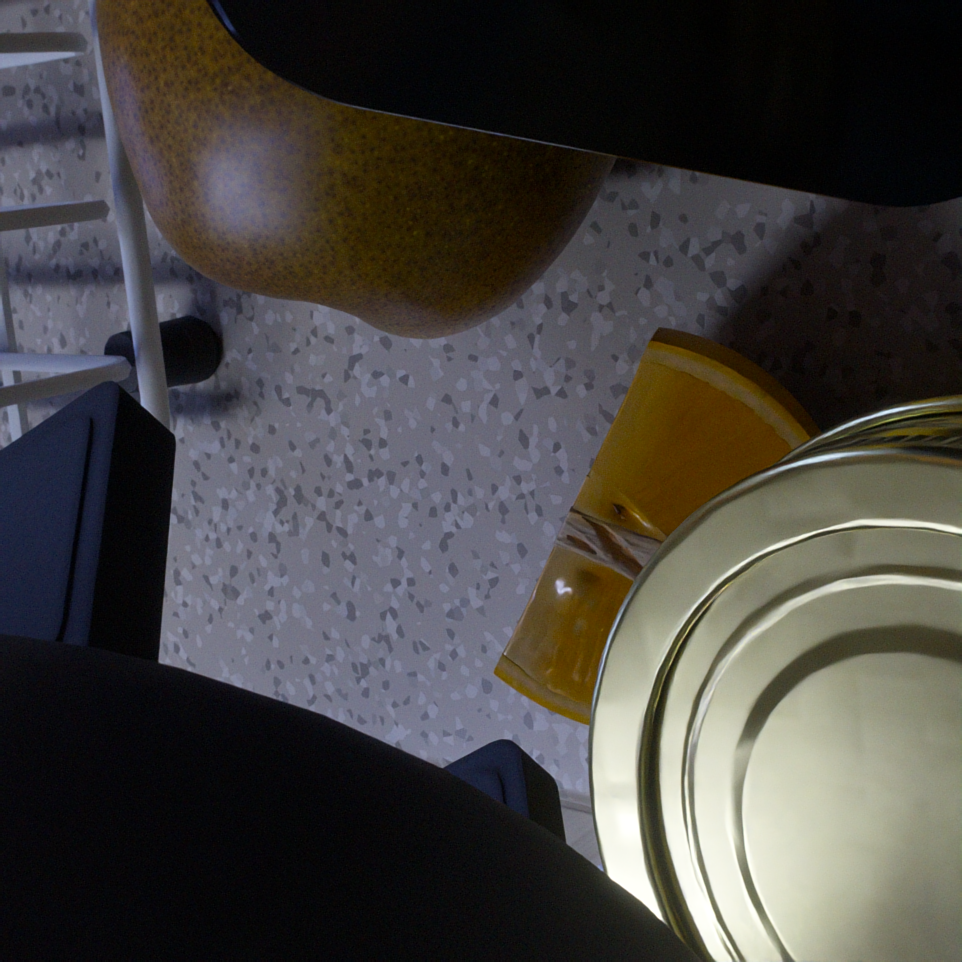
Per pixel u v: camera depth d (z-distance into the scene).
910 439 0.133
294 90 0.211
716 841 0.154
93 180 0.357
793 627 0.143
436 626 0.318
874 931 0.144
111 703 0.053
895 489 0.132
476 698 0.315
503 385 0.293
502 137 0.217
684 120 0.127
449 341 0.299
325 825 0.052
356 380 0.317
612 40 0.119
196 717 0.054
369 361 0.314
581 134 0.124
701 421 0.231
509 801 0.098
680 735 0.154
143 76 0.222
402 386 0.310
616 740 0.157
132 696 0.054
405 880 0.053
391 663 0.328
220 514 0.353
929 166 0.141
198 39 0.214
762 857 0.150
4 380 0.358
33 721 0.051
